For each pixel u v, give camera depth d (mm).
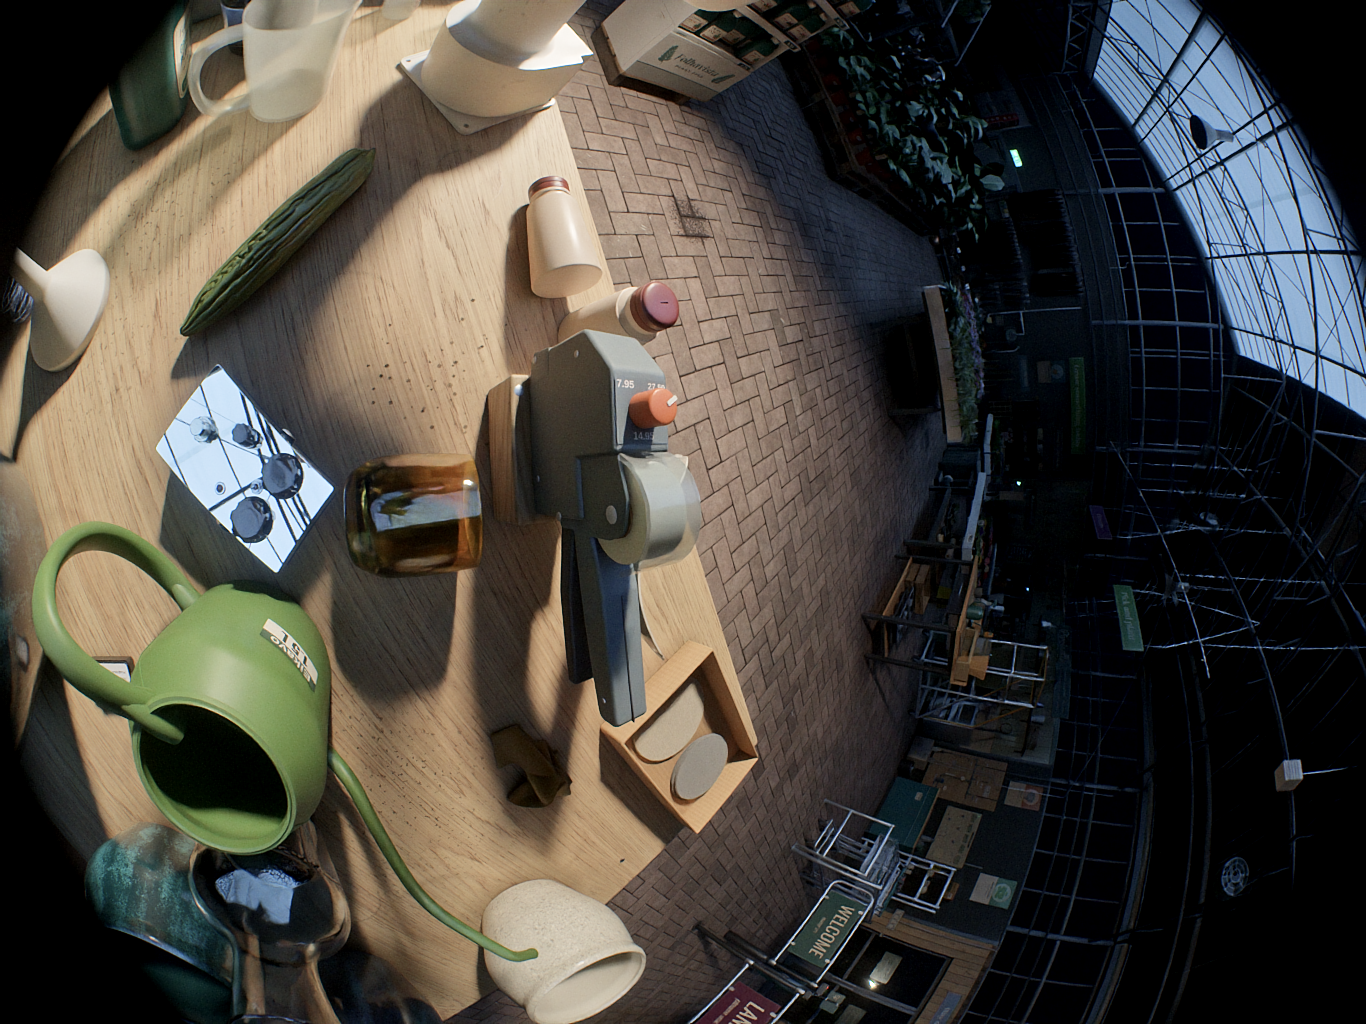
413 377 249
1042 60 2688
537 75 209
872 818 2863
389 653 242
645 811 431
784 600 2281
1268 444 1950
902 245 4523
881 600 3656
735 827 2132
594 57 1105
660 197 1473
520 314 306
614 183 1299
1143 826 2375
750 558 2014
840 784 3515
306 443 196
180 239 86
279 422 180
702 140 1634
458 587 284
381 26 124
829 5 727
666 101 1435
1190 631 3600
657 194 1461
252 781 115
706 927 2037
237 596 136
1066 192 4310
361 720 220
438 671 270
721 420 1810
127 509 90
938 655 5701
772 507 2134
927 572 3501
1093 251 4601
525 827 314
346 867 179
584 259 278
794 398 2266
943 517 4243
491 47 164
